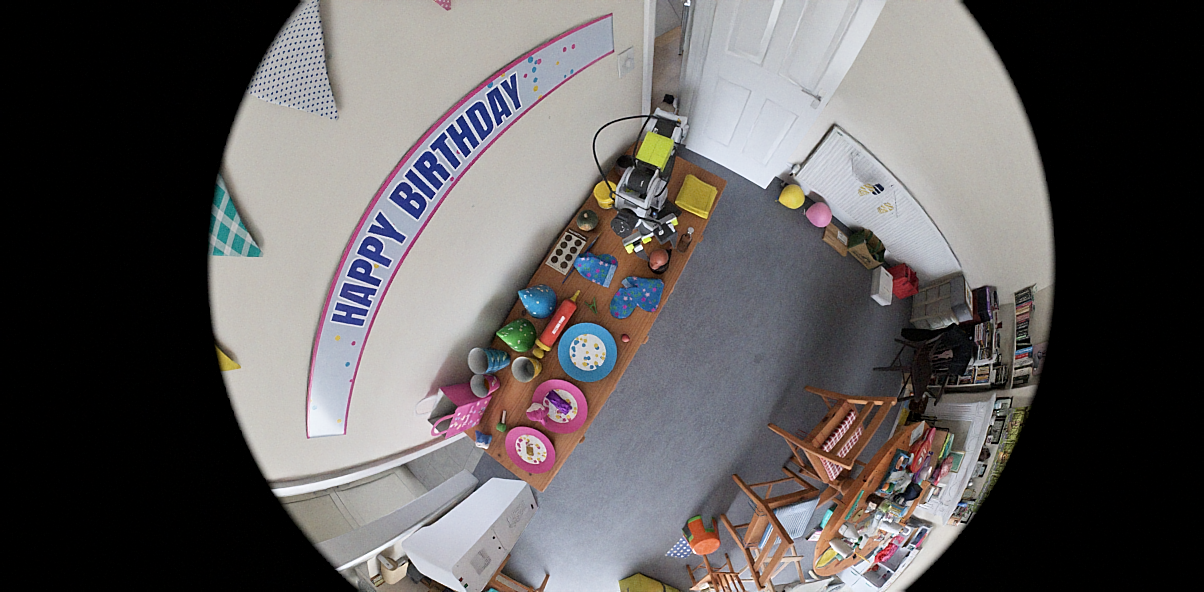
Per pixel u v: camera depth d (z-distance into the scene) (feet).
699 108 4.978
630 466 4.147
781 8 1.916
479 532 1.795
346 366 0.703
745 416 4.417
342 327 0.667
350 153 0.483
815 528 2.908
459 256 1.509
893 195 3.588
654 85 7.498
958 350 1.941
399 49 0.408
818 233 5.690
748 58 3.215
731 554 3.021
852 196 4.651
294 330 0.334
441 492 2.638
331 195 0.466
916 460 1.280
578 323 2.413
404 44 0.411
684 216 2.750
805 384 4.538
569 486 3.956
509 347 2.333
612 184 2.629
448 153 1.017
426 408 1.627
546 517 3.607
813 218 5.450
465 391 1.888
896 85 1.826
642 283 2.477
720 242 5.612
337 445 0.497
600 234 2.667
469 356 1.842
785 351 4.813
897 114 2.279
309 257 0.419
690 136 5.964
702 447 4.246
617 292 2.495
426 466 3.747
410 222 0.983
